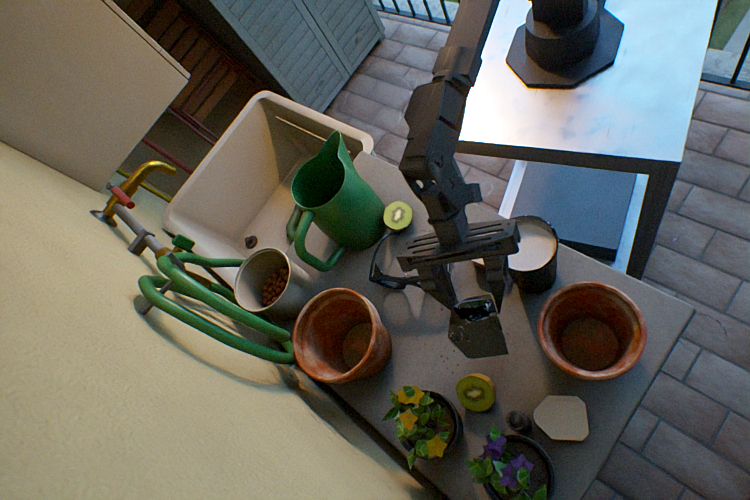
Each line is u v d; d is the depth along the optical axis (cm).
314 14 202.5
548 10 79.9
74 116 101.5
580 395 61.8
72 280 52.4
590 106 80.5
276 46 196.1
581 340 63.8
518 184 160.7
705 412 126.1
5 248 48.6
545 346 56.2
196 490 32.5
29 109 94.9
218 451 39.2
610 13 85.7
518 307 69.9
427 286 55.6
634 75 79.5
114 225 89.5
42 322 39.8
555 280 69.3
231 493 34.9
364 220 78.8
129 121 110.5
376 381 74.3
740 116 154.0
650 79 78.0
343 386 76.3
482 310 53.3
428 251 53.7
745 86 148.0
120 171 162.0
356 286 83.2
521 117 85.4
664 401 130.8
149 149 216.8
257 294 86.0
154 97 112.2
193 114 225.0
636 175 140.0
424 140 48.1
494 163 185.4
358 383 75.5
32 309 40.7
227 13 174.0
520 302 70.1
